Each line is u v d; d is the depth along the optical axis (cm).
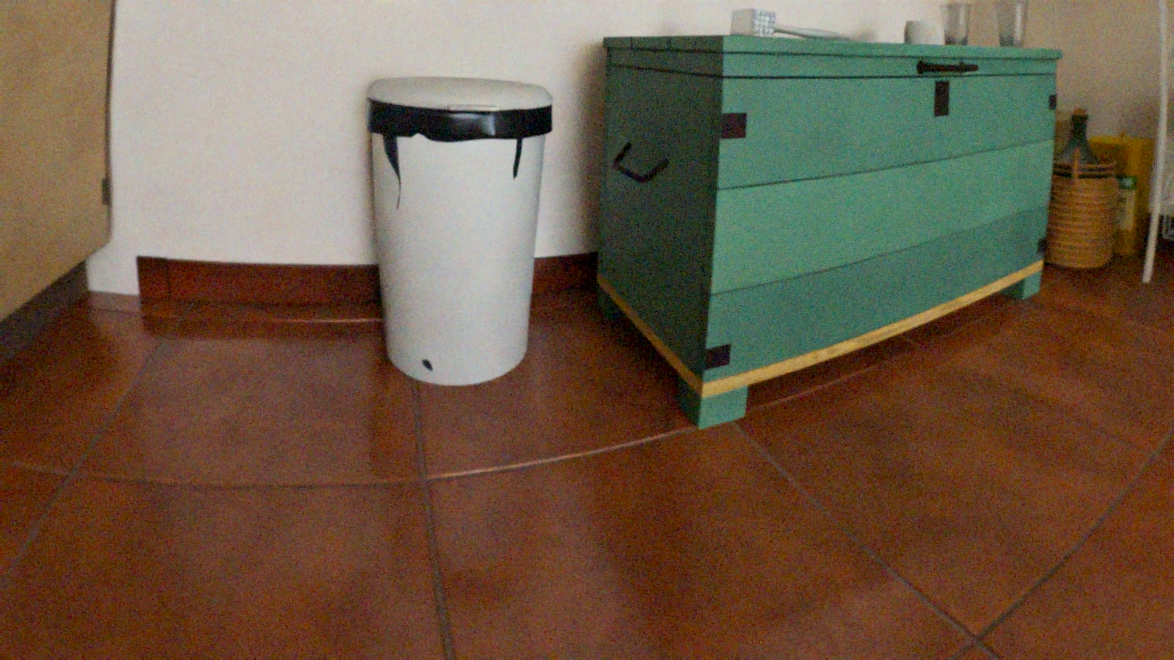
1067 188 95.7
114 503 30.6
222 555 29.7
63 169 55.9
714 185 60.3
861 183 68.0
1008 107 82.6
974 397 57.5
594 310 89.8
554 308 90.2
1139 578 23.5
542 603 31.6
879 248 68.8
